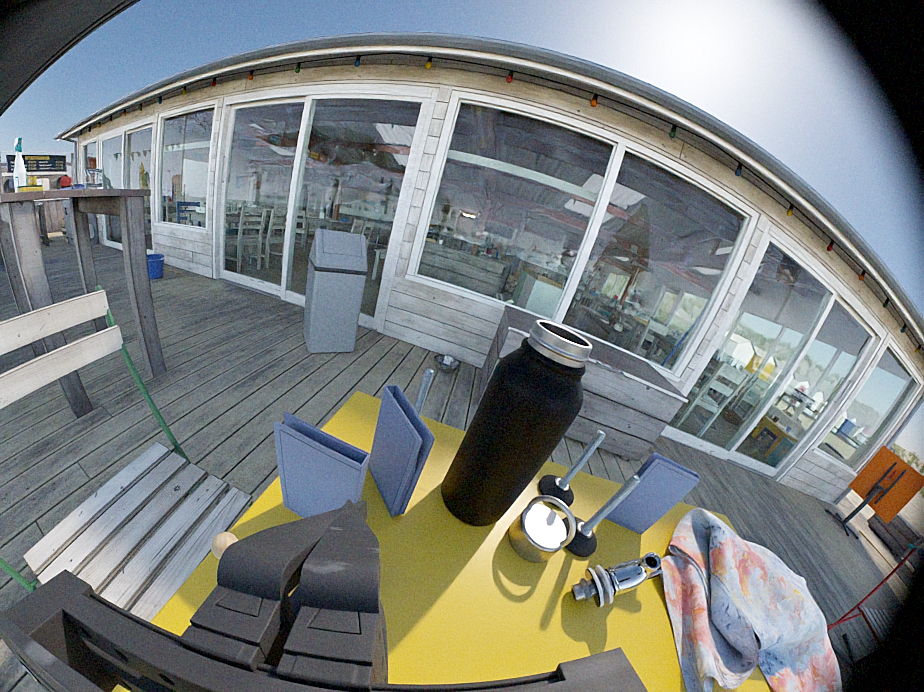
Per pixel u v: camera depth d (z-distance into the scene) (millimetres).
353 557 61
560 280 8164
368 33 1092
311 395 1483
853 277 805
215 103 1898
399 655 132
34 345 926
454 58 1347
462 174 5440
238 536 174
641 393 1362
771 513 1234
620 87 945
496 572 198
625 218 4088
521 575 198
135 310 1015
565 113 1331
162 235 2821
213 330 1809
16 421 620
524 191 5187
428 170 1779
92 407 871
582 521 241
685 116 864
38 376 245
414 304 2263
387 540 209
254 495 880
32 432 634
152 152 2320
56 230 3989
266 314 2268
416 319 2314
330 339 1868
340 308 1780
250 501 446
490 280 3769
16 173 463
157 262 2378
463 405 1762
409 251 2088
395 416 211
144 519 333
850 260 782
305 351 1878
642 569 159
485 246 10388
